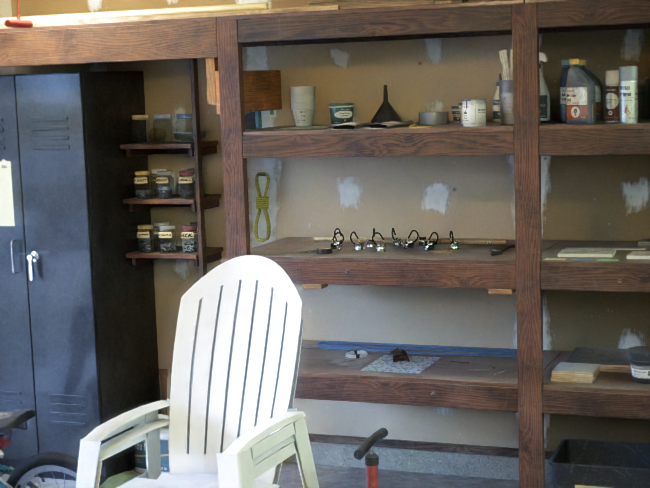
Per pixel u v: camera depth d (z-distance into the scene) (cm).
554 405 477.1
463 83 537.2
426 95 543.7
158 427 412.3
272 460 380.7
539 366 477.0
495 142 472.2
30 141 553.9
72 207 550.6
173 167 591.7
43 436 571.5
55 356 563.7
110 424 391.1
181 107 586.1
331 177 564.1
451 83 539.1
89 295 553.2
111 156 565.0
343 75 555.9
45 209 555.6
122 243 574.8
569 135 462.0
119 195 571.8
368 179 558.0
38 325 564.8
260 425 382.5
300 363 529.4
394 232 531.4
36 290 562.8
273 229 577.4
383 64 548.8
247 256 424.9
